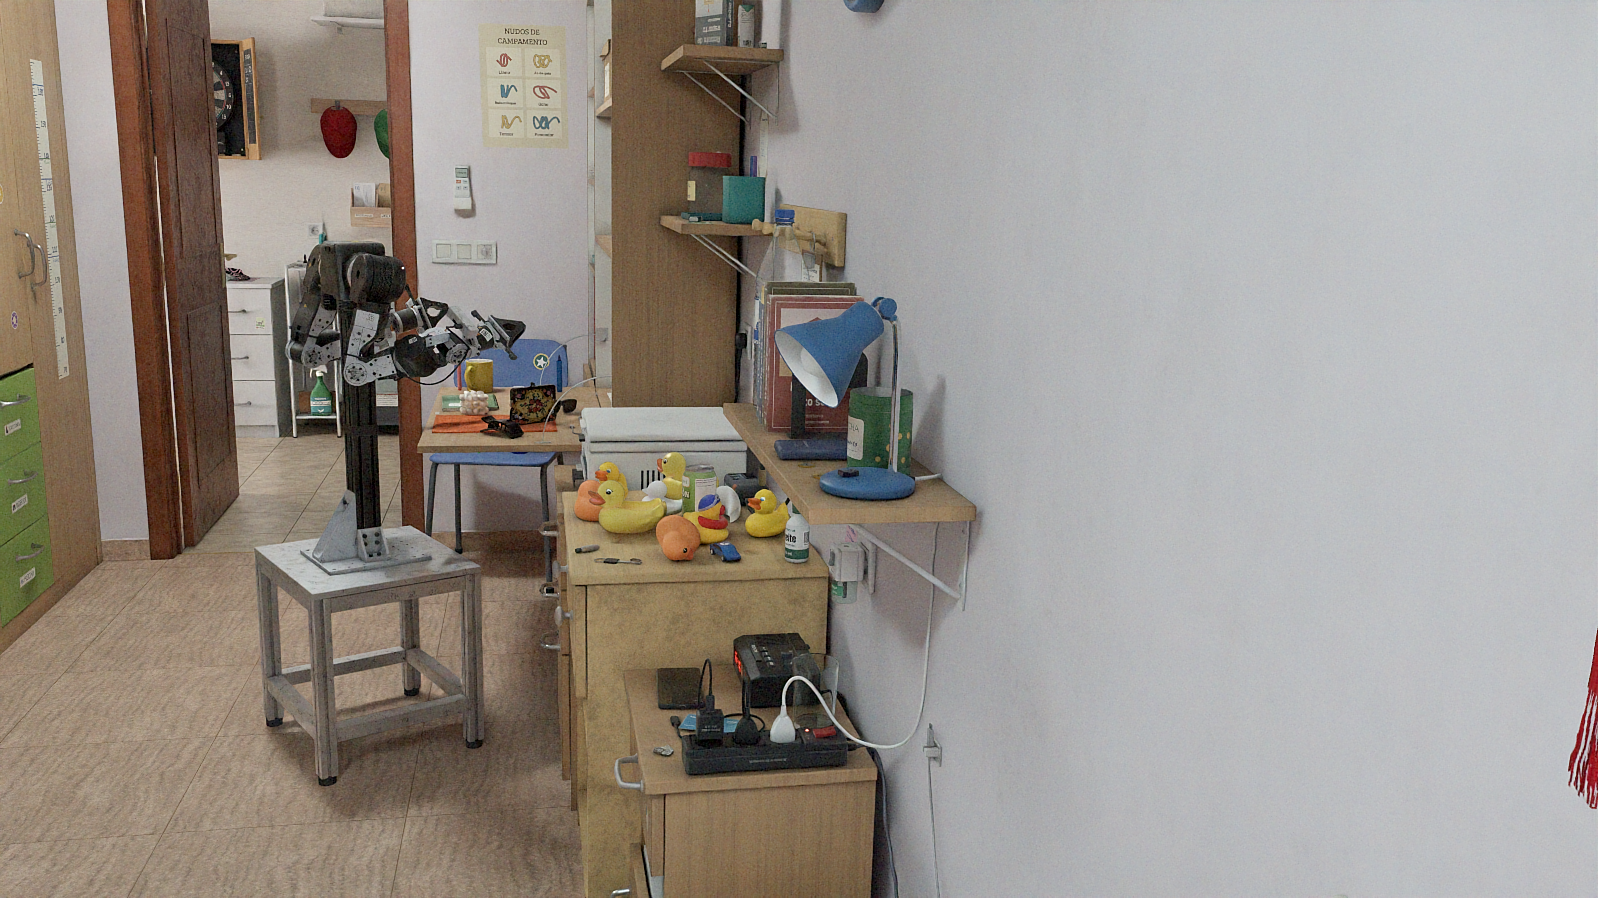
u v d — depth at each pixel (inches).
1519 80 27.95
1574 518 26.62
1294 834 36.56
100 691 141.36
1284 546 36.84
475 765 126.62
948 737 67.11
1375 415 32.81
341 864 108.19
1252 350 38.35
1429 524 30.89
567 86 185.19
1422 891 31.33
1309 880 35.89
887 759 78.85
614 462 112.52
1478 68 29.14
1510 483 28.33
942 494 62.57
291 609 168.70
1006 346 58.18
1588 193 26.17
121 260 178.63
